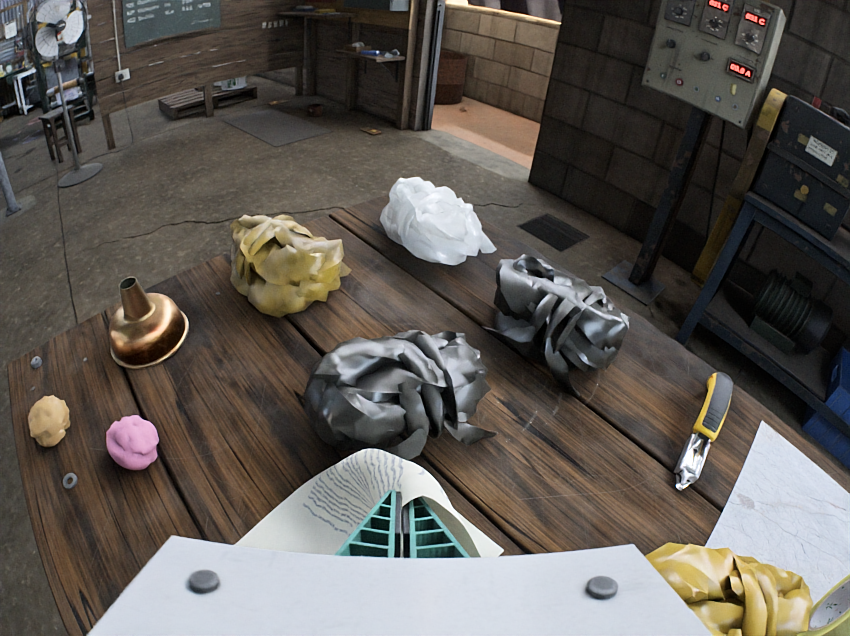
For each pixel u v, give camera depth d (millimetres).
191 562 72
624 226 2405
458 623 64
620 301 1935
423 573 79
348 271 536
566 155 2460
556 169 2559
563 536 336
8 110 4577
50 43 1688
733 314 1645
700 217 2029
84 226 2007
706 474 386
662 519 350
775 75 1386
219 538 301
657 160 2063
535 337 451
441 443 392
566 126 2361
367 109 3541
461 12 3751
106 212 2122
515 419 419
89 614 228
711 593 242
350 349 358
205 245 1931
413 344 377
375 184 2500
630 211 2333
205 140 2949
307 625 61
